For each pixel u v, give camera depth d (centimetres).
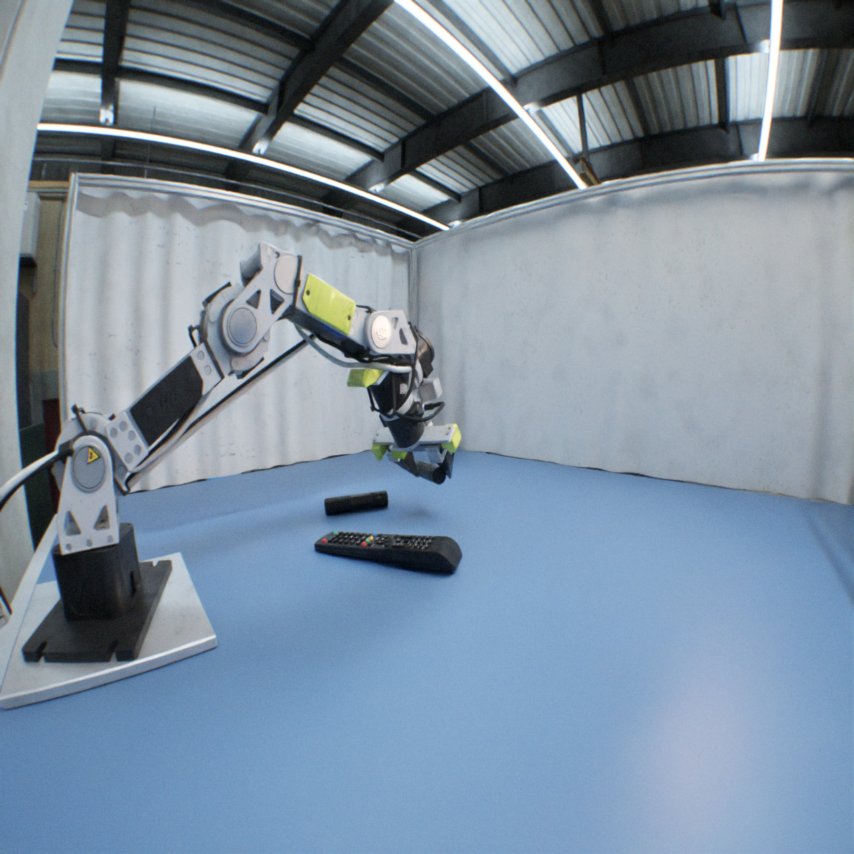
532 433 106.7
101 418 26.0
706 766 15.0
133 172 524.6
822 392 49.9
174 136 412.2
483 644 30.8
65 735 14.6
